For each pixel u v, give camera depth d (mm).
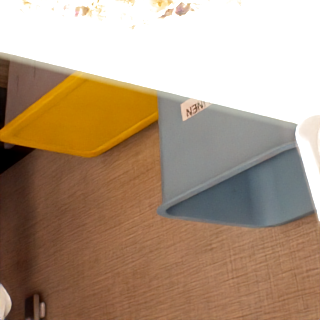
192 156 1137
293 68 226
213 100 246
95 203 1853
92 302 1776
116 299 1699
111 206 1792
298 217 1272
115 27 167
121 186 1774
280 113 259
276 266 1324
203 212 1246
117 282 1709
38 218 2078
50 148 1776
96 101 1574
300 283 1272
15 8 161
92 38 201
